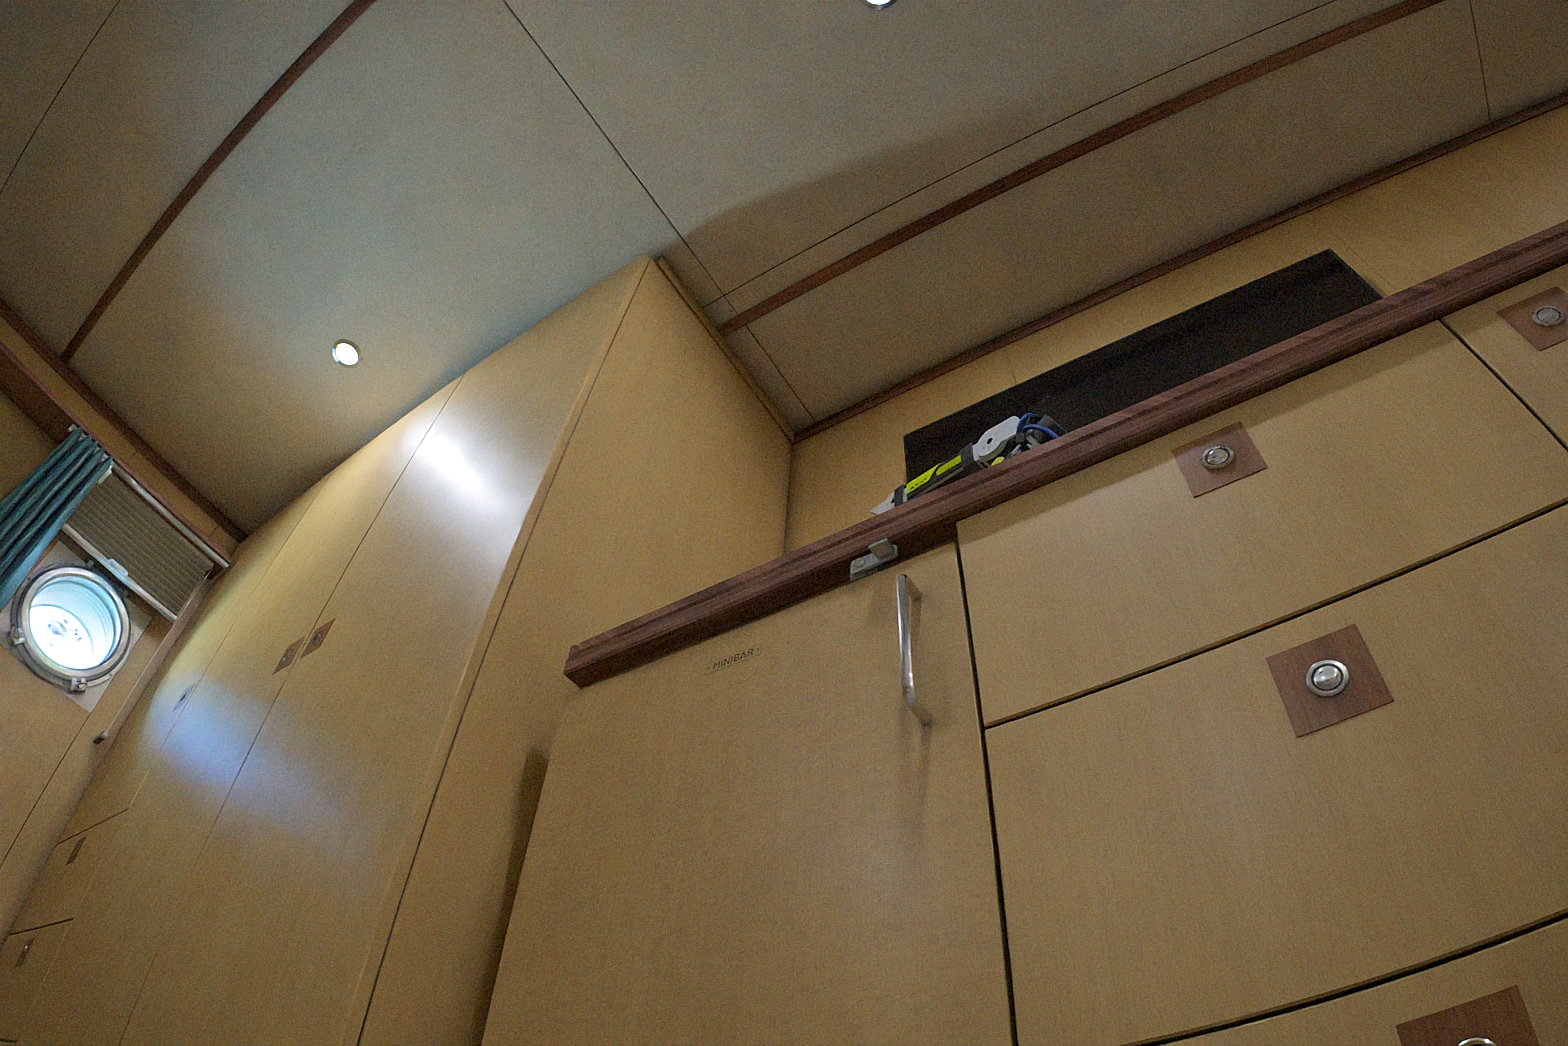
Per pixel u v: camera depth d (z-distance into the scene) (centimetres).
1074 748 58.7
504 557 110.4
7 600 168.6
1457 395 58.2
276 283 192.9
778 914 62.4
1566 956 32.1
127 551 205.3
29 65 147.5
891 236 184.8
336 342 204.7
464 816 86.4
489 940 82.1
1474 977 34.4
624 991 64.5
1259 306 146.7
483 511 127.1
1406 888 39.6
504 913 85.4
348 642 124.3
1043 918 51.3
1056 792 57.1
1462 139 154.4
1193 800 51.0
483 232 185.6
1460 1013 33.7
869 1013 52.9
